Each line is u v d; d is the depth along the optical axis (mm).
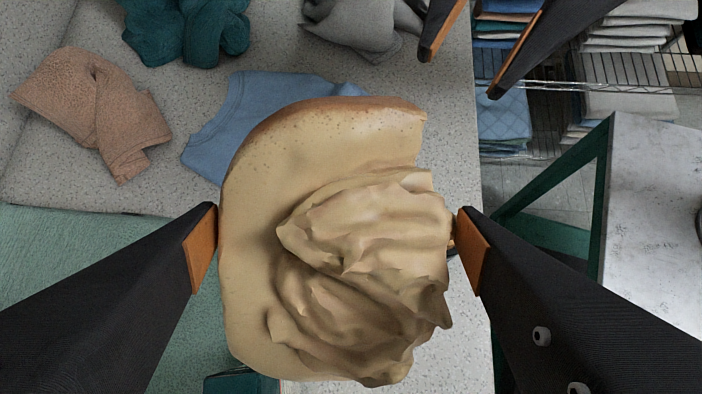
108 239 430
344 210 95
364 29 509
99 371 63
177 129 504
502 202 1404
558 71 1354
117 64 545
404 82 527
